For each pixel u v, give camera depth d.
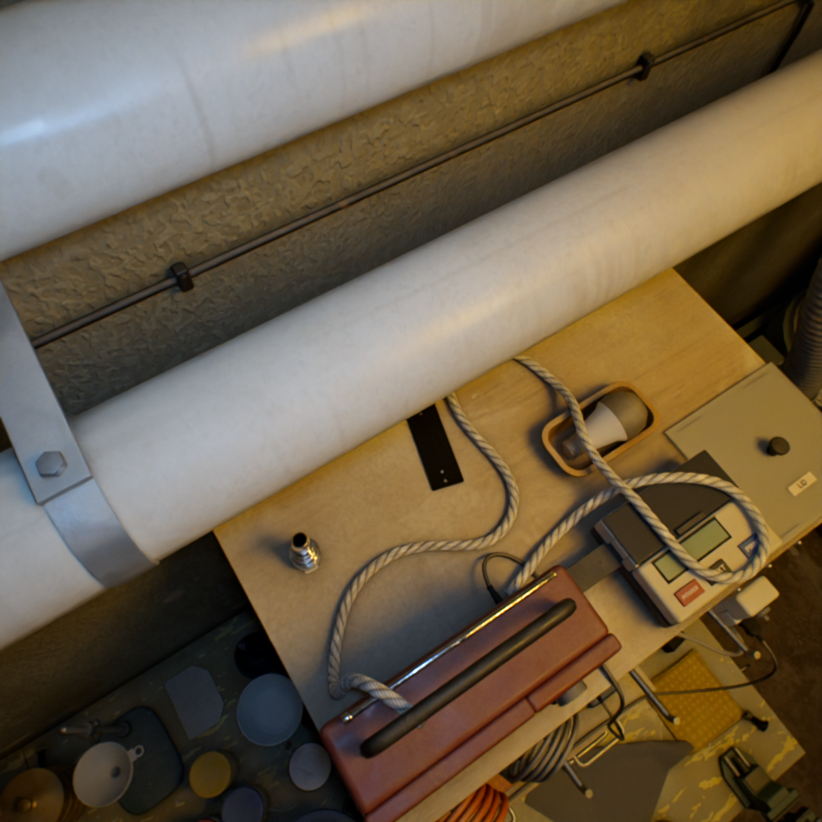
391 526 0.756
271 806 1.193
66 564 0.283
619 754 1.245
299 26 0.263
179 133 0.261
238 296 0.533
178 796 1.194
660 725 1.275
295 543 0.694
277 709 1.248
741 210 0.401
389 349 0.322
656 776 1.236
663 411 0.834
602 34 0.529
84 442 0.290
